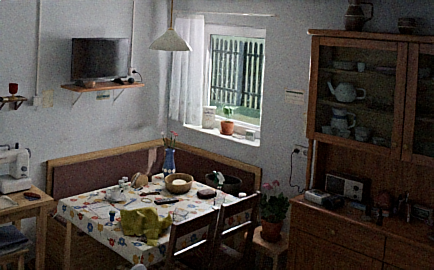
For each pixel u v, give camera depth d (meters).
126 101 3.903
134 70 3.905
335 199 2.643
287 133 3.279
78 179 3.543
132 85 3.627
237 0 3.673
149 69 4.059
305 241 2.710
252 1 3.563
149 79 4.063
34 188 3.085
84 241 3.128
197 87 3.812
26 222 3.331
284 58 3.328
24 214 2.849
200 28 3.829
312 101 2.844
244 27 3.783
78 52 3.426
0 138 3.190
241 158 3.575
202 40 3.841
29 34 3.314
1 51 3.182
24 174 3.038
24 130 3.306
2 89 3.193
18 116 3.274
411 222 2.435
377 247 2.373
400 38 2.438
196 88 3.809
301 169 3.178
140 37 3.983
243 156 3.562
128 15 3.892
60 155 3.503
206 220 2.484
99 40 3.544
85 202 2.894
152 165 4.037
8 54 3.215
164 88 4.183
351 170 2.888
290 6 3.308
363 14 2.749
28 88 3.319
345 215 2.542
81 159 3.584
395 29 2.737
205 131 3.839
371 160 2.793
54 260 3.285
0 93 3.184
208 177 3.478
